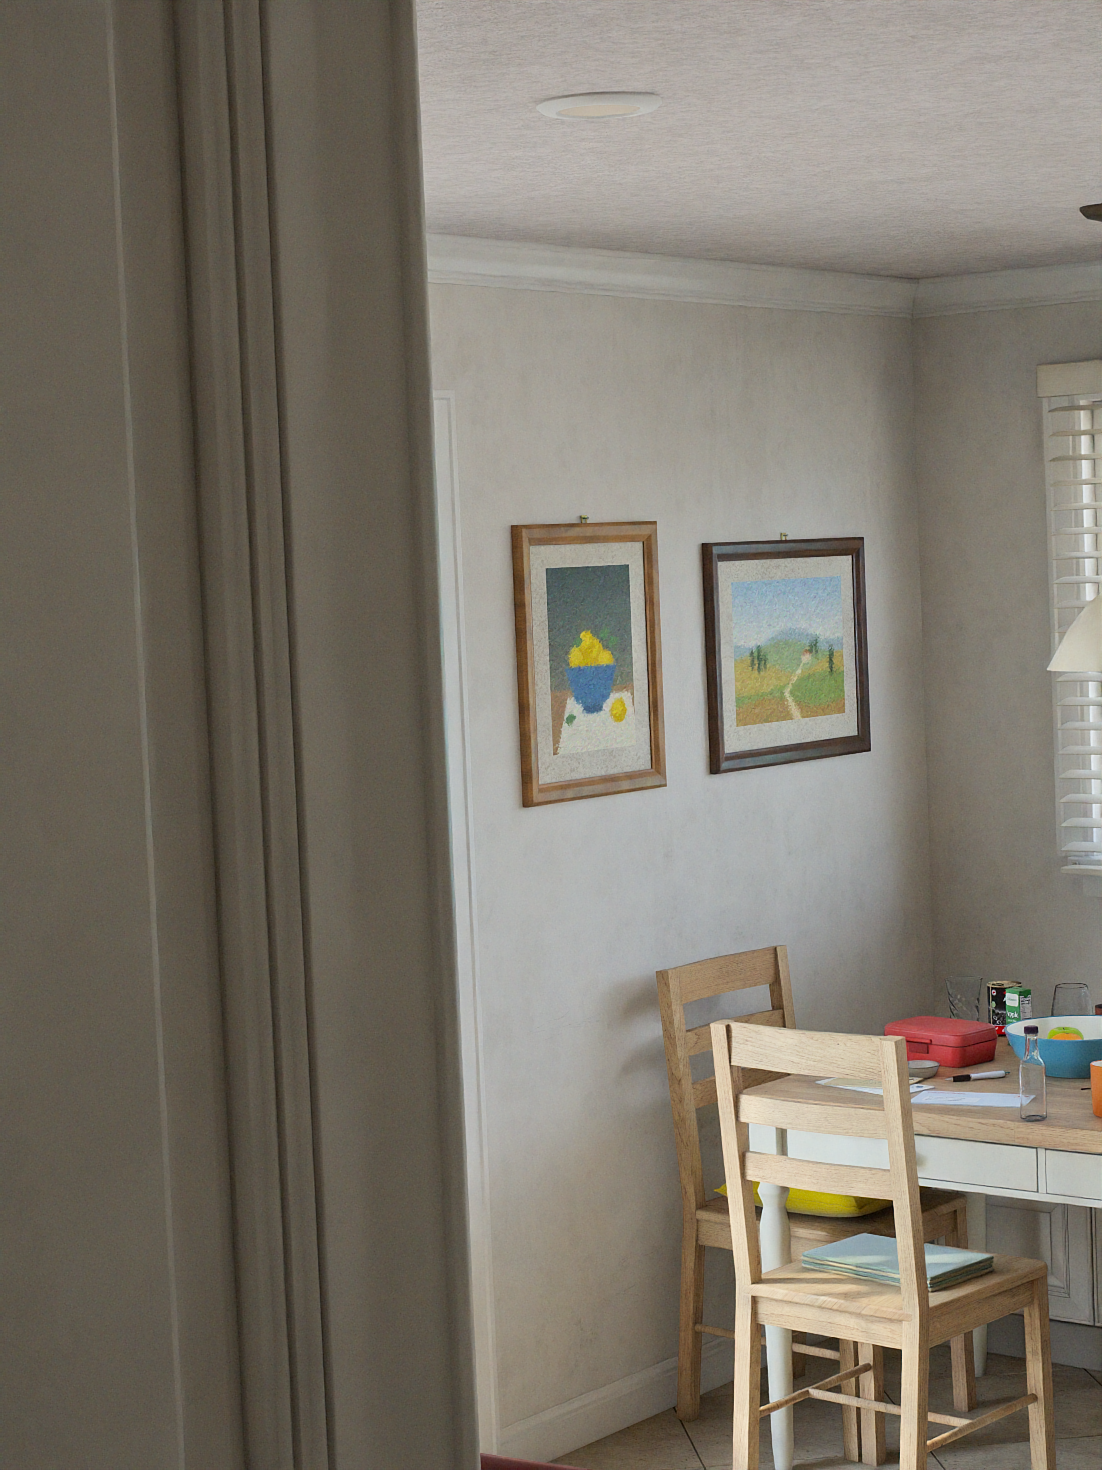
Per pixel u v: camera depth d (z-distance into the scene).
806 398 6.371
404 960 0.693
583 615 5.726
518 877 5.583
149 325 0.633
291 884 0.658
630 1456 5.658
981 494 6.633
